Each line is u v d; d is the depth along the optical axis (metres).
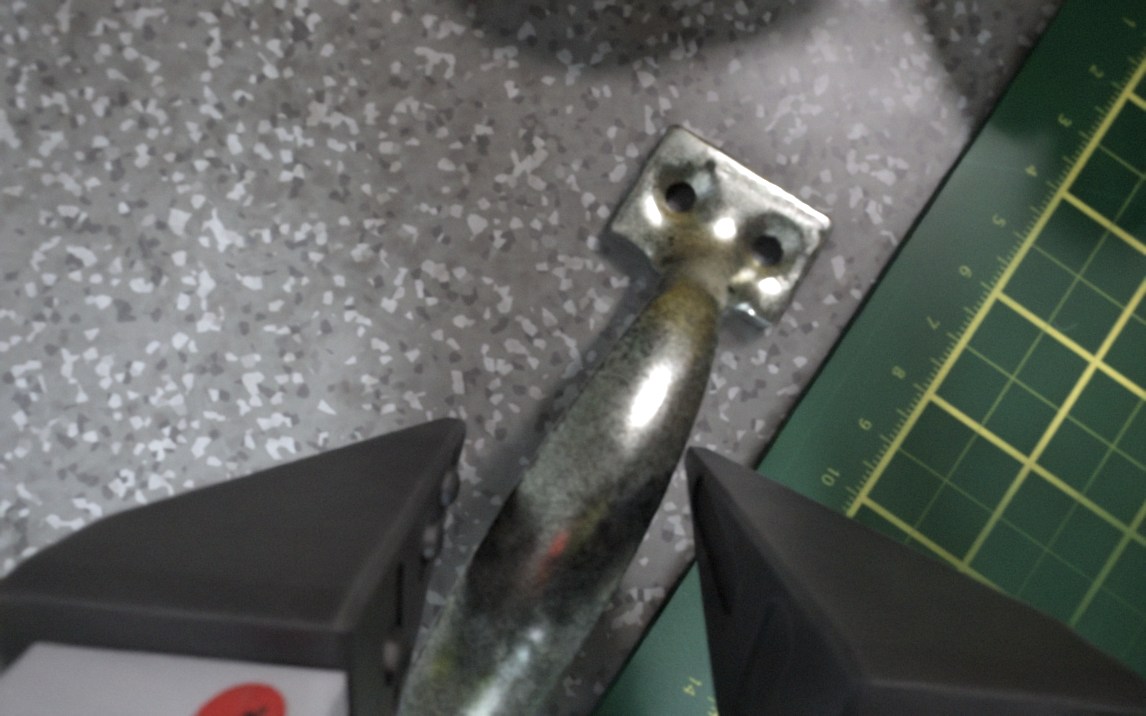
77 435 0.120
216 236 0.121
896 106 0.126
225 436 0.120
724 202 0.119
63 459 0.119
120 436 0.120
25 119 0.120
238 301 0.121
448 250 0.122
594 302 0.123
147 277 0.121
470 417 0.122
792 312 0.124
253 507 0.059
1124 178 0.124
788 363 0.124
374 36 0.123
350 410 0.121
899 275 0.122
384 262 0.122
